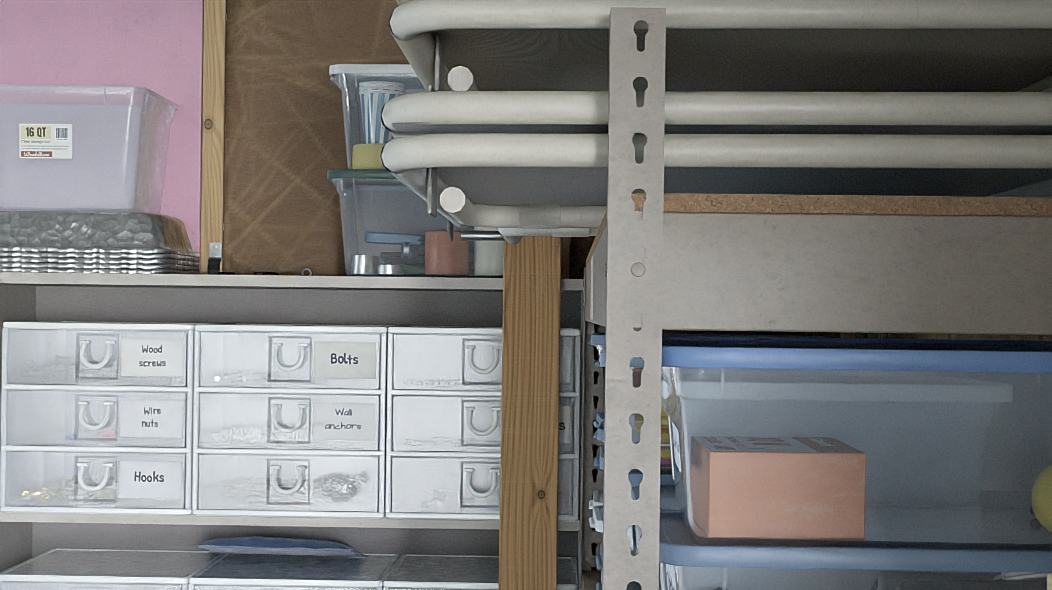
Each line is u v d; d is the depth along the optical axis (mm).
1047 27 1246
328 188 3059
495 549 3021
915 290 1198
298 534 3030
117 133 3057
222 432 2742
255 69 3066
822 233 1200
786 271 1200
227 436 2739
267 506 2726
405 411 2715
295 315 3033
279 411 2730
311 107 3062
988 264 1197
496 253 2809
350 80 2940
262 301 3035
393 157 1286
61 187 3059
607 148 1255
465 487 3011
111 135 3015
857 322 1199
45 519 2760
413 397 3014
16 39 3063
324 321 3032
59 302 3044
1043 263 1196
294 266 3060
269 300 3035
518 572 2642
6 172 3006
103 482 2708
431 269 2817
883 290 1198
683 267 1202
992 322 1196
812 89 1751
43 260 2760
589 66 1602
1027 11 1238
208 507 2740
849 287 1199
